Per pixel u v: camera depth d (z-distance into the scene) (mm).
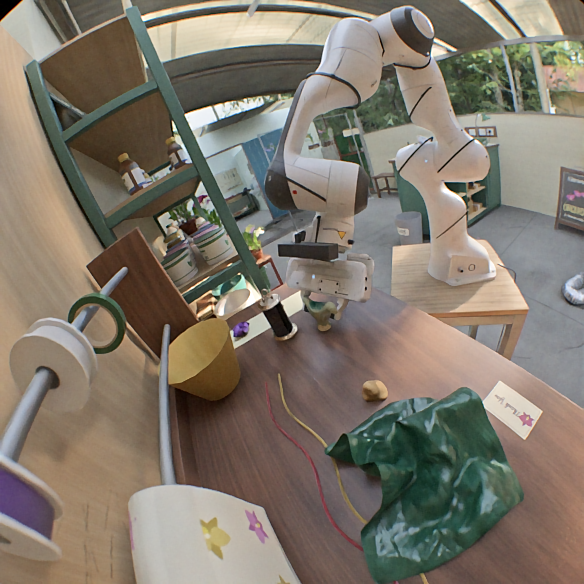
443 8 657
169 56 1063
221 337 502
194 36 924
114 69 382
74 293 298
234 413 414
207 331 507
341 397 367
